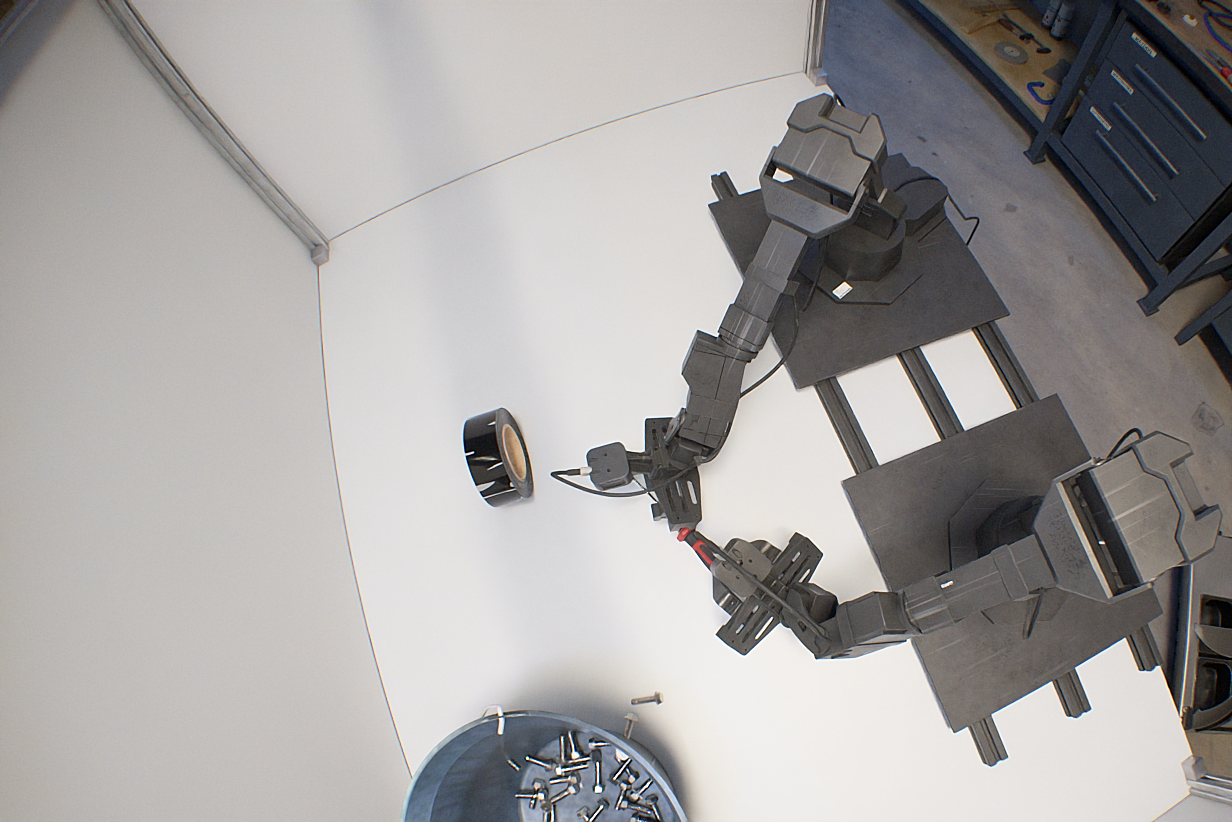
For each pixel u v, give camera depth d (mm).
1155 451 370
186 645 431
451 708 763
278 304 793
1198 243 1734
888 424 879
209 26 476
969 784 743
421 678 772
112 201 408
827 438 873
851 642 510
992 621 760
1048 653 756
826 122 499
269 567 613
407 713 758
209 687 442
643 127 1042
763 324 585
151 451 453
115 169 408
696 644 794
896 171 970
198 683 429
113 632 340
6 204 226
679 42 927
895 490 815
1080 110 1757
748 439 871
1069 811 728
